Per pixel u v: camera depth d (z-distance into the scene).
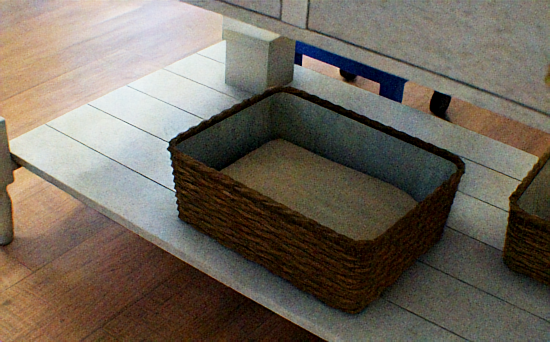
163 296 1.317
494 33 0.626
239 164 1.188
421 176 1.174
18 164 1.362
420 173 1.174
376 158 1.217
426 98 1.986
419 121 1.487
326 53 1.705
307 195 1.130
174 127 1.417
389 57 0.703
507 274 1.116
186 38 2.219
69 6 2.398
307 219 0.981
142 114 1.451
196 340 1.235
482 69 0.648
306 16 0.739
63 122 1.413
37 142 1.350
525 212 1.055
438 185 1.160
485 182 1.320
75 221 1.476
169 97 1.513
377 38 0.700
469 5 0.629
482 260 1.141
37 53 2.097
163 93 1.525
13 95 1.887
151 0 2.463
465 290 1.083
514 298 1.072
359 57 0.721
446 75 0.672
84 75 1.994
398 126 1.465
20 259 1.371
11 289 1.303
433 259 1.138
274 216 1.019
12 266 1.353
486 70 0.646
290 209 1.000
